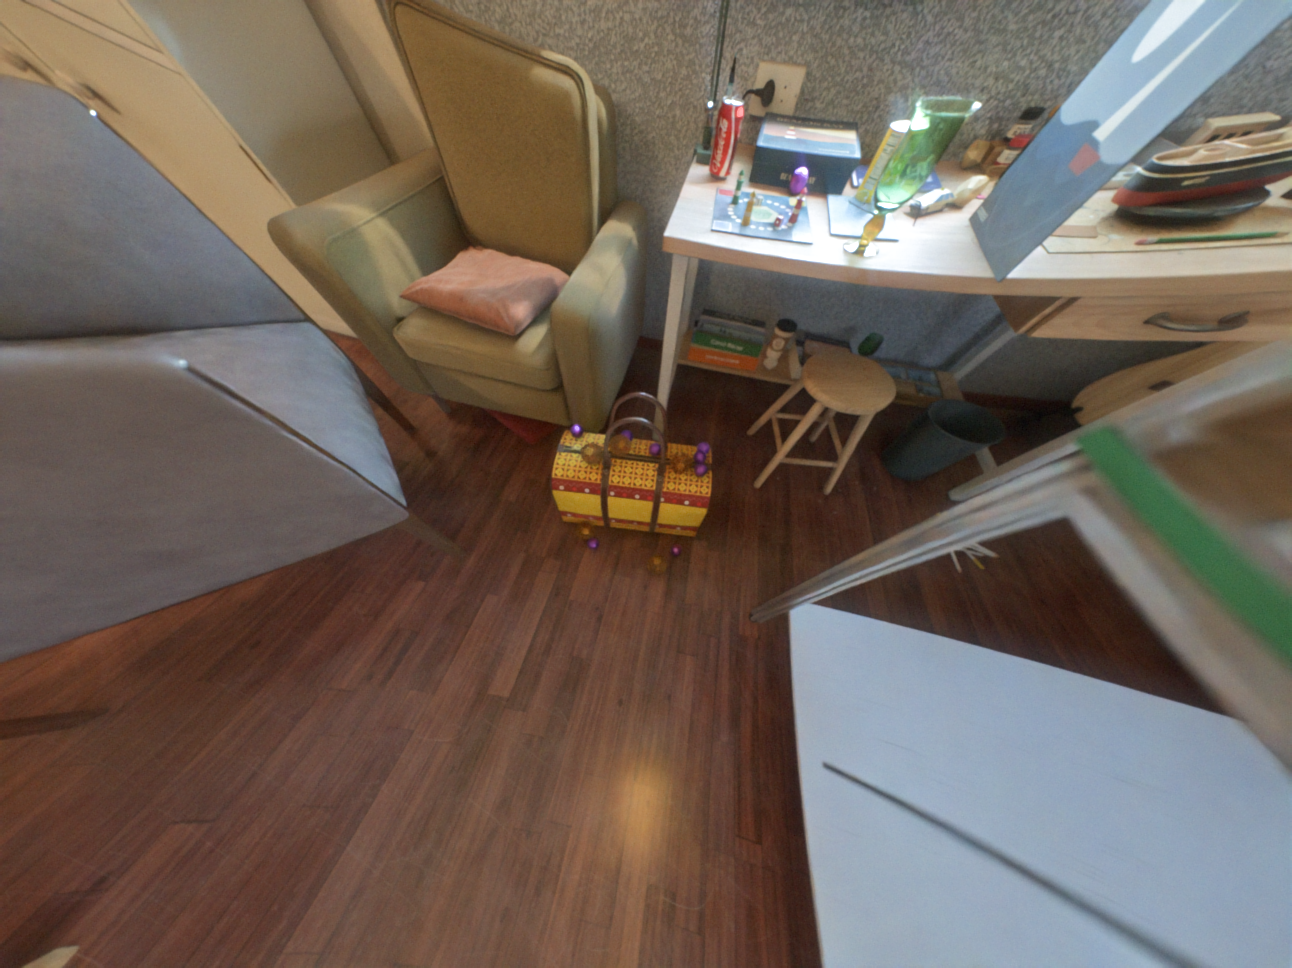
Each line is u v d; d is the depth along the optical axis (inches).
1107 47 38.49
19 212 27.30
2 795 31.40
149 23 36.63
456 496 46.30
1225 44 22.26
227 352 30.62
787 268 29.63
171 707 33.54
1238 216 32.63
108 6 36.59
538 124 38.19
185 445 19.88
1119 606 46.95
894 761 27.61
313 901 28.33
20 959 28.07
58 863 29.71
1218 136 37.09
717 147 35.22
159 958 27.67
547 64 36.58
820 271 29.44
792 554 46.25
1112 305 30.57
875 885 24.27
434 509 44.96
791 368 57.08
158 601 26.24
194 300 31.76
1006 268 27.76
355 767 31.51
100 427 18.32
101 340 29.92
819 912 23.36
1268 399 10.32
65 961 27.83
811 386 39.20
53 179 27.53
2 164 26.85
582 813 30.71
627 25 39.85
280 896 28.47
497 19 41.92
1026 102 40.34
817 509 50.83
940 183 38.24
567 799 31.06
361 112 50.03
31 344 28.93
